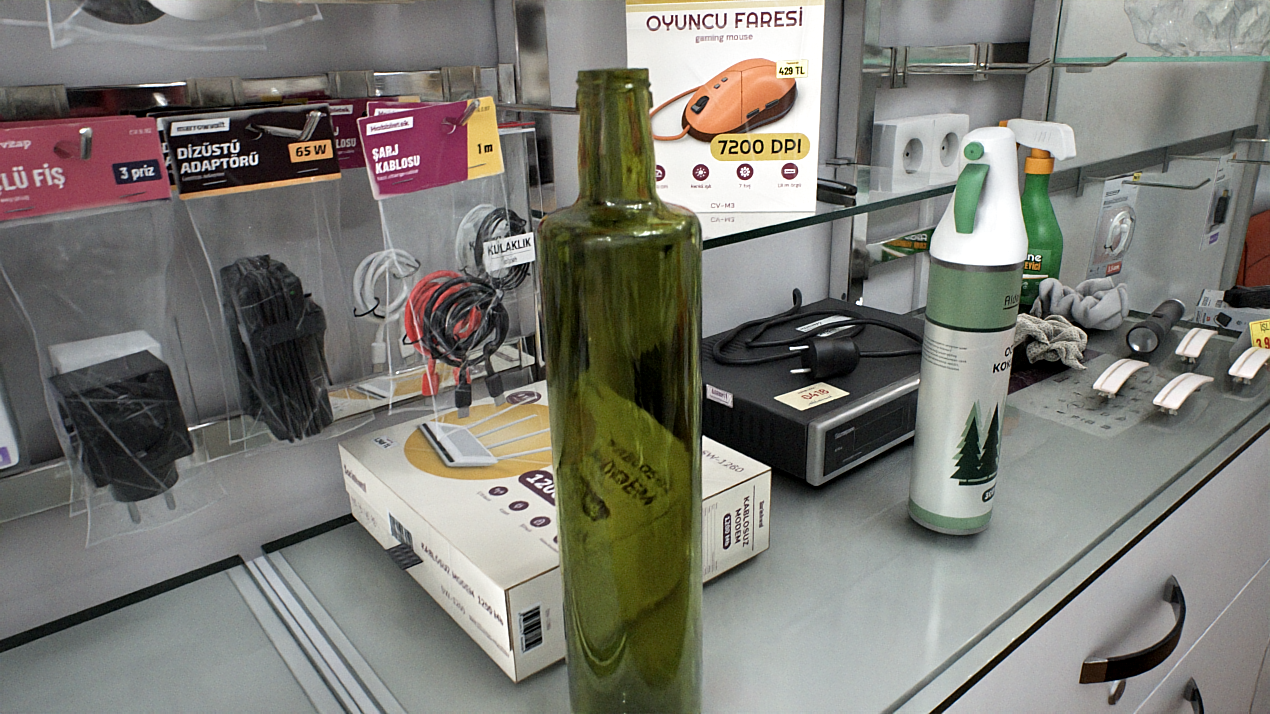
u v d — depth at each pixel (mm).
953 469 575
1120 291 964
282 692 481
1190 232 1580
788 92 662
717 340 825
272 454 635
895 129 957
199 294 575
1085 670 589
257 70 564
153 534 595
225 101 535
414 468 577
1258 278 1839
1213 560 753
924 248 1089
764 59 656
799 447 655
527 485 550
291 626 535
